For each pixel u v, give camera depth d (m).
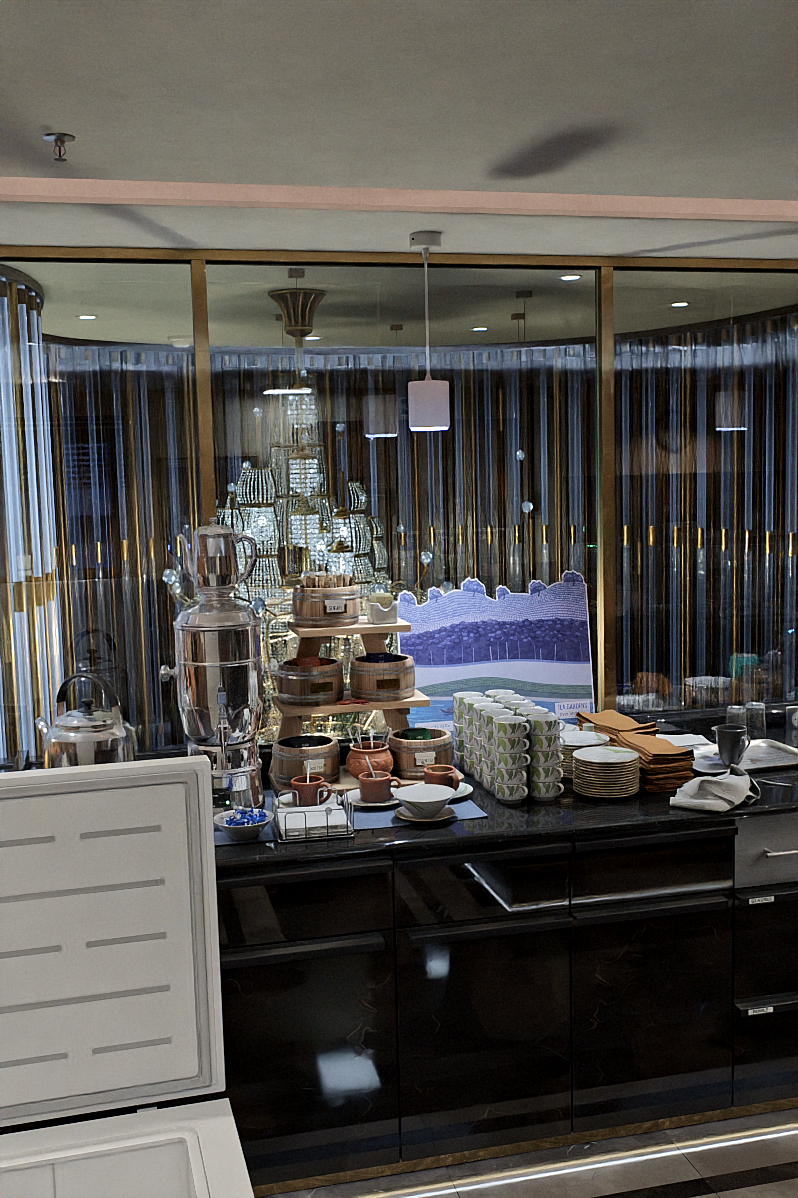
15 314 3.836
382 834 2.901
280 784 3.306
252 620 3.043
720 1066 3.134
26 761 3.321
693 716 3.865
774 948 3.137
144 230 3.104
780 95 2.185
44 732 3.090
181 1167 1.769
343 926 2.849
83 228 3.059
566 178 2.780
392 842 2.839
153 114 2.204
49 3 1.674
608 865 2.998
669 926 3.056
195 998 1.862
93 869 1.802
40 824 1.776
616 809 3.060
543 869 2.957
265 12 1.727
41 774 1.779
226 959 2.761
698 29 1.839
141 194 2.792
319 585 3.330
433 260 3.539
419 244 3.216
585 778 3.173
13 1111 1.799
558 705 3.736
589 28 1.823
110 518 6.002
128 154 2.475
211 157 2.515
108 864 1.807
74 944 1.804
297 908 2.818
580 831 2.940
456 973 2.930
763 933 3.124
